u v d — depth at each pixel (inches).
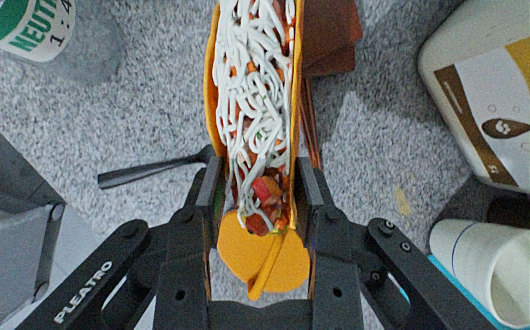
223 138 4.32
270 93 3.59
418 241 11.30
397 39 10.27
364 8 9.98
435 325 2.32
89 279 2.48
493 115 8.47
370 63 10.23
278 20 3.58
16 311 36.67
